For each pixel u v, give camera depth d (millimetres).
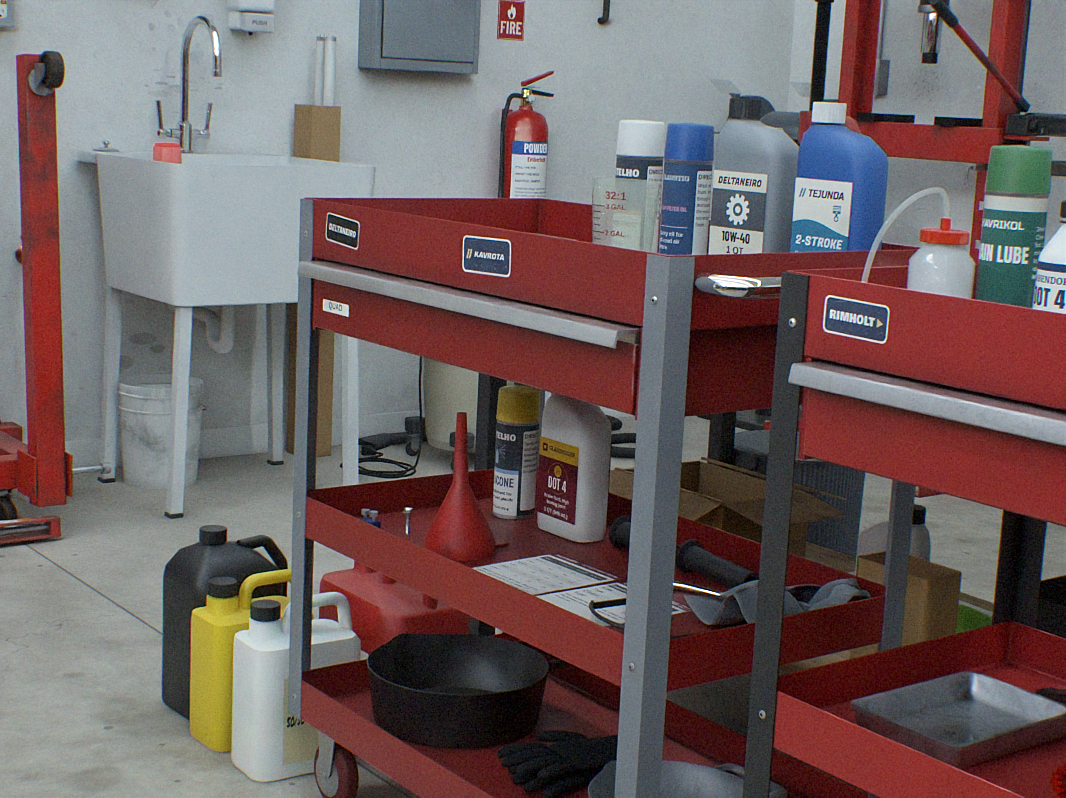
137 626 3277
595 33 5340
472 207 2559
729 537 2342
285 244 4120
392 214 2196
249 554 2824
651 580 1829
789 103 5895
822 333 1636
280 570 2751
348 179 4185
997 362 1472
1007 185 1742
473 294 2058
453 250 2089
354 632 2843
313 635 2609
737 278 1760
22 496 4229
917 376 1545
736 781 2174
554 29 5240
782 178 2094
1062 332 1416
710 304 1815
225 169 3978
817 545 3285
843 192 1990
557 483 2458
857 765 1637
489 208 2579
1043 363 1434
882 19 5502
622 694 1878
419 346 2162
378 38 4759
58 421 3834
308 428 2453
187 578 2776
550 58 5250
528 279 1969
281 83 4705
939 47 4918
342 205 2296
